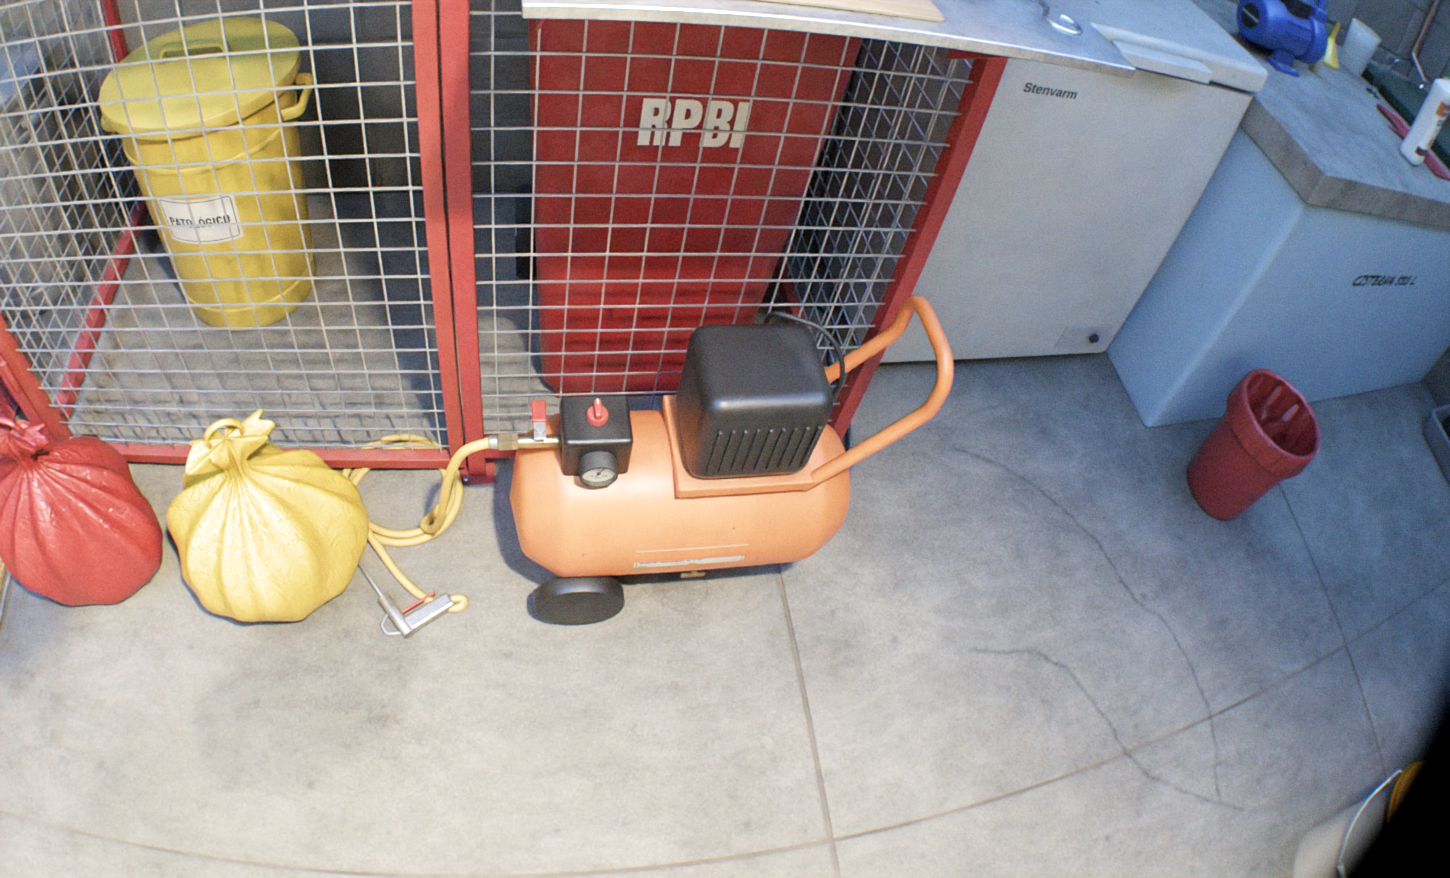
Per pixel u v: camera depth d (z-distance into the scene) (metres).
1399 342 1.587
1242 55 1.166
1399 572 1.323
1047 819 1.032
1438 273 1.366
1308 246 1.218
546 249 1.275
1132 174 1.321
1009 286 1.517
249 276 1.516
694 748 1.133
